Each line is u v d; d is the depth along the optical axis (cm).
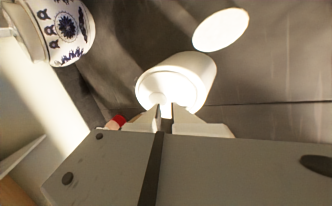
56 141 39.4
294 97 10.7
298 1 8.4
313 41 8.8
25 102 34.9
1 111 31.5
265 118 12.9
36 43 18.6
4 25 30.0
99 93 40.7
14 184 30.7
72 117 43.2
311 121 10.7
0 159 30.8
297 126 11.5
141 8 16.5
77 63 41.4
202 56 13.2
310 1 8.1
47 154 37.5
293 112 11.2
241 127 15.0
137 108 29.1
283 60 10.2
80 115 43.9
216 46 8.7
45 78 38.6
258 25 10.2
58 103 40.6
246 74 12.2
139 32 18.5
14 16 15.7
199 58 12.6
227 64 12.9
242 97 13.4
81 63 39.1
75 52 22.9
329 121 10.0
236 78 12.9
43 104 37.7
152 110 9.7
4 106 32.0
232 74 13.0
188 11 13.0
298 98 10.6
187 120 6.6
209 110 16.8
